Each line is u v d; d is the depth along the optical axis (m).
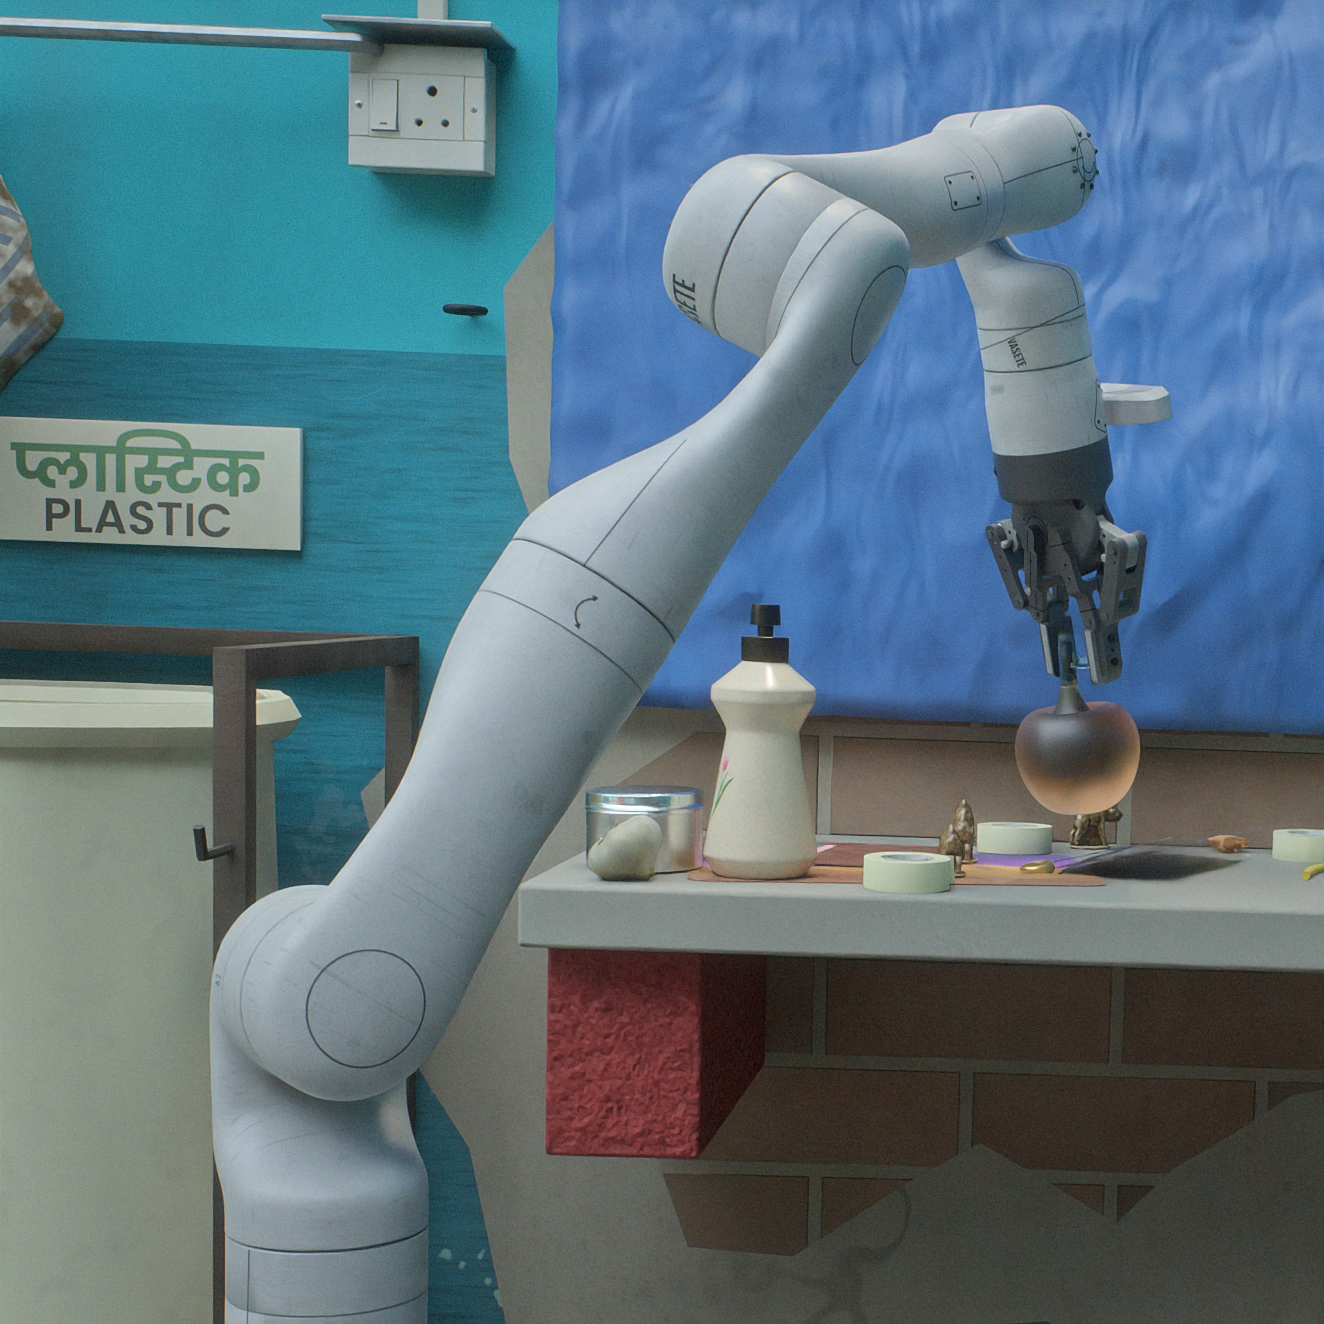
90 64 1.842
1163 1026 1.935
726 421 1.207
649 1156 1.610
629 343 1.833
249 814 1.512
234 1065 1.178
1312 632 1.861
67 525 1.865
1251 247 1.854
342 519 1.879
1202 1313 1.958
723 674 1.862
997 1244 1.947
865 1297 1.948
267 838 1.697
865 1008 1.926
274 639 1.856
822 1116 1.933
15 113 1.843
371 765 1.897
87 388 1.863
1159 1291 1.955
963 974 1.926
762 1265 1.943
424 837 1.143
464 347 1.870
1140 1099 1.940
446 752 1.152
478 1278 1.937
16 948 1.558
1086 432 1.572
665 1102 1.606
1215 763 1.917
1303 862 1.839
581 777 1.196
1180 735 1.914
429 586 1.885
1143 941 1.566
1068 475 1.573
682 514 1.197
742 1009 1.789
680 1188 1.935
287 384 1.868
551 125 1.857
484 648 1.169
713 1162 1.934
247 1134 1.172
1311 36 1.851
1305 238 1.851
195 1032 1.626
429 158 1.810
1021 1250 1.948
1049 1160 1.942
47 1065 1.570
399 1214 1.166
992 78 1.845
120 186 1.851
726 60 1.811
